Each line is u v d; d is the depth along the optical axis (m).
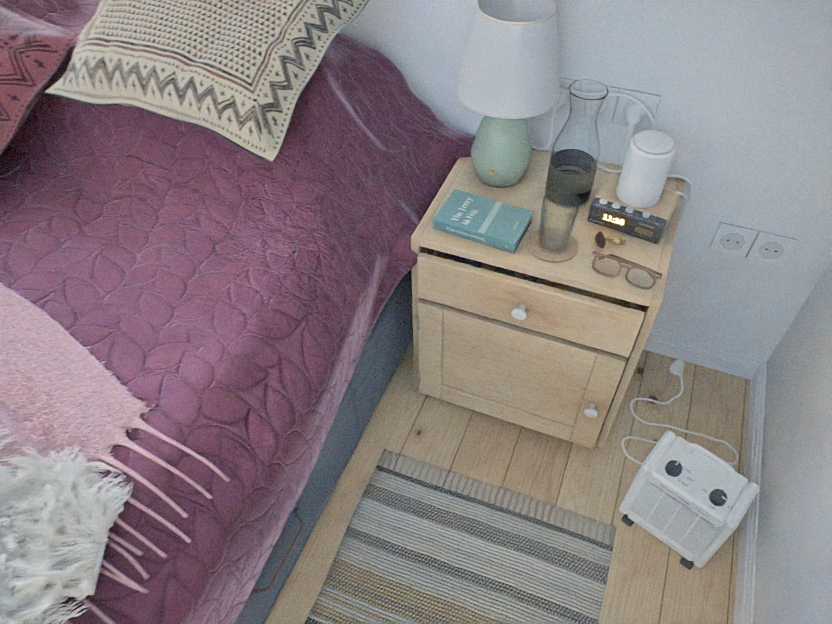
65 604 0.751
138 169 1.306
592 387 1.412
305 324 1.116
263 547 1.060
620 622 1.391
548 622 1.387
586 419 1.502
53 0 1.492
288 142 1.221
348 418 1.499
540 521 1.536
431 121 1.503
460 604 1.413
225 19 1.140
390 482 1.607
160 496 0.881
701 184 1.465
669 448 1.407
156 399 0.968
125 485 0.874
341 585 1.443
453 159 1.508
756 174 1.400
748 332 1.711
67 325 1.074
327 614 1.402
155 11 1.147
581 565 1.467
